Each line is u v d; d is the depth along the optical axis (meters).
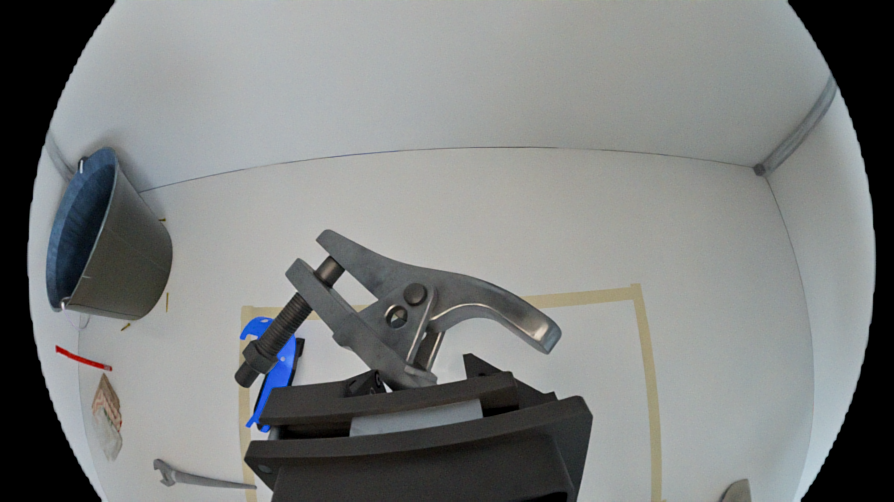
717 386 0.478
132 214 0.398
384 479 0.076
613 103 0.527
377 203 0.591
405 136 0.597
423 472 0.077
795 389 0.460
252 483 0.406
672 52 0.401
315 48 0.393
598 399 0.478
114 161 0.381
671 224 0.597
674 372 0.491
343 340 0.167
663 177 0.639
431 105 0.530
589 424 0.083
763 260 0.577
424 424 0.091
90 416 0.384
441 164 0.624
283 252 0.553
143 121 0.414
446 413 0.094
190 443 0.418
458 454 0.081
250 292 0.524
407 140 0.608
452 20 0.379
